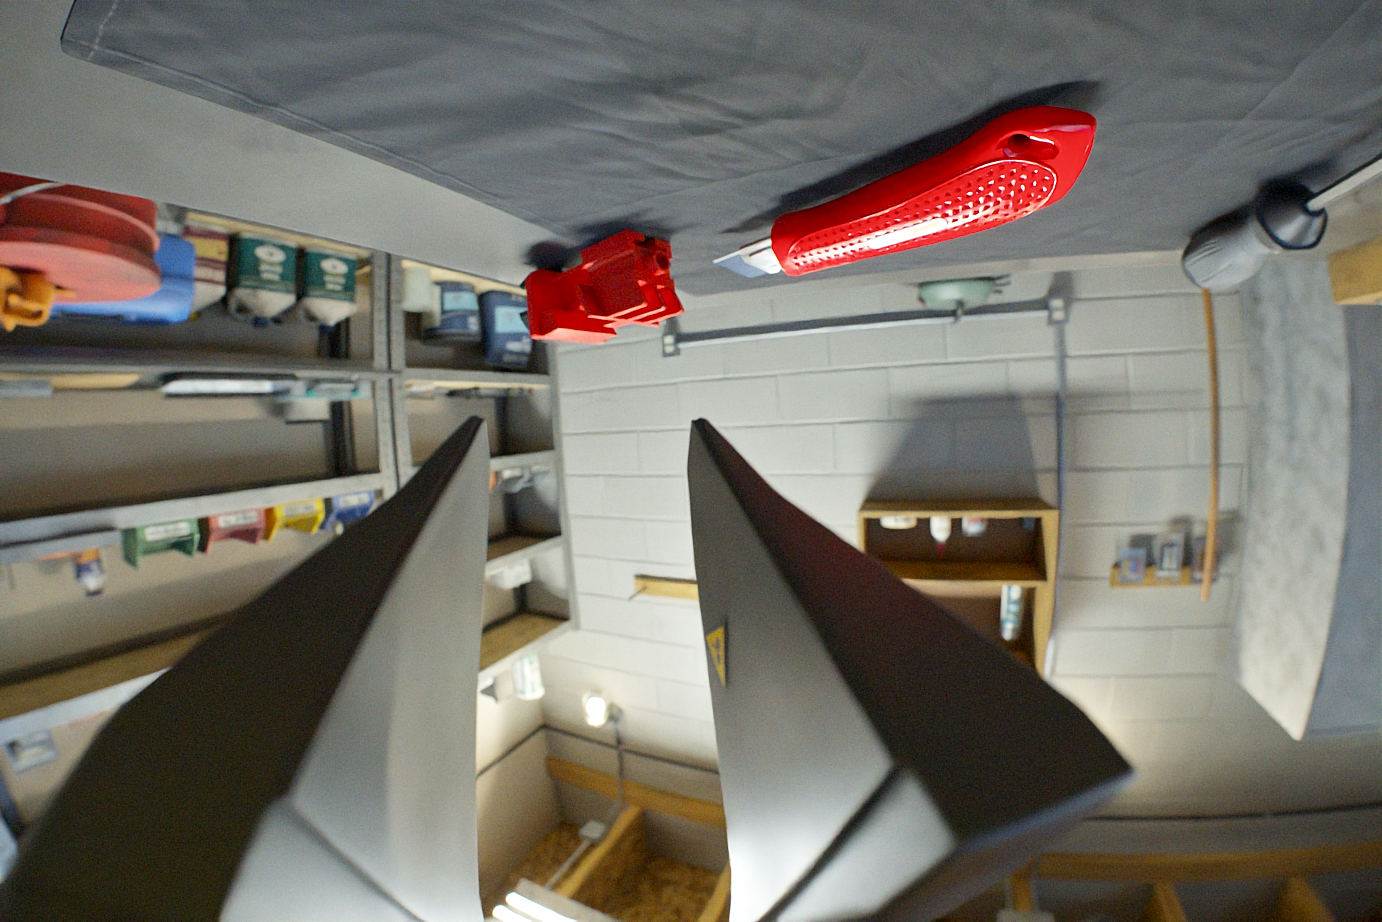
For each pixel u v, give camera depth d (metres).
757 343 1.915
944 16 0.091
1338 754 1.022
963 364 1.615
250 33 0.076
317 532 1.562
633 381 2.148
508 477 2.006
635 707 2.267
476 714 0.074
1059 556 1.496
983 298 1.322
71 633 0.848
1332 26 0.059
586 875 1.801
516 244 0.242
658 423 2.111
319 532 1.569
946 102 0.127
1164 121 0.118
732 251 0.275
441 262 0.256
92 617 0.903
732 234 0.247
